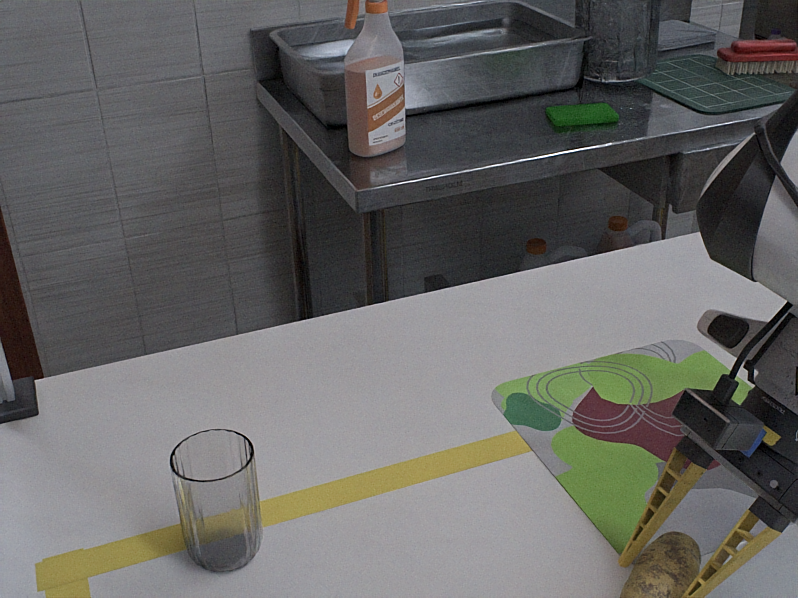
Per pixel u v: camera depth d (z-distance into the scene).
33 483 0.886
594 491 0.850
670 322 1.093
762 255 0.603
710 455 0.727
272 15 1.846
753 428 0.648
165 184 1.923
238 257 2.055
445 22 1.924
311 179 2.037
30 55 1.722
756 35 4.856
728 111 1.637
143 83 1.819
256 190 2.000
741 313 1.105
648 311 1.115
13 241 1.864
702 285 1.164
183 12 1.784
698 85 1.756
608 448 0.901
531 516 0.828
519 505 0.840
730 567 0.690
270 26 1.840
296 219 1.981
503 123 1.624
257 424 0.953
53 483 0.885
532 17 1.895
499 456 0.898
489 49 1.655
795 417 0.675
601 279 1.184
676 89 1.740
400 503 0.847
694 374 1.000
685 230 2.485
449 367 1.029
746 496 0.839
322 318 1.125
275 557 0.795
